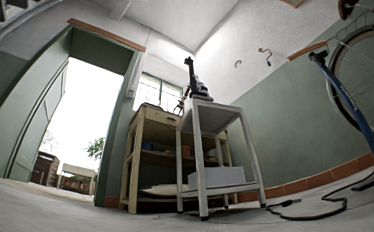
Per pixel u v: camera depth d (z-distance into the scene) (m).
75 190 3.199
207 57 2.628
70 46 1.728
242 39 1.887
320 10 0.889
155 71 2.539
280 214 0.306
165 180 1.296
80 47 1.791
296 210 0.314
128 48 1.954
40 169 2.329
